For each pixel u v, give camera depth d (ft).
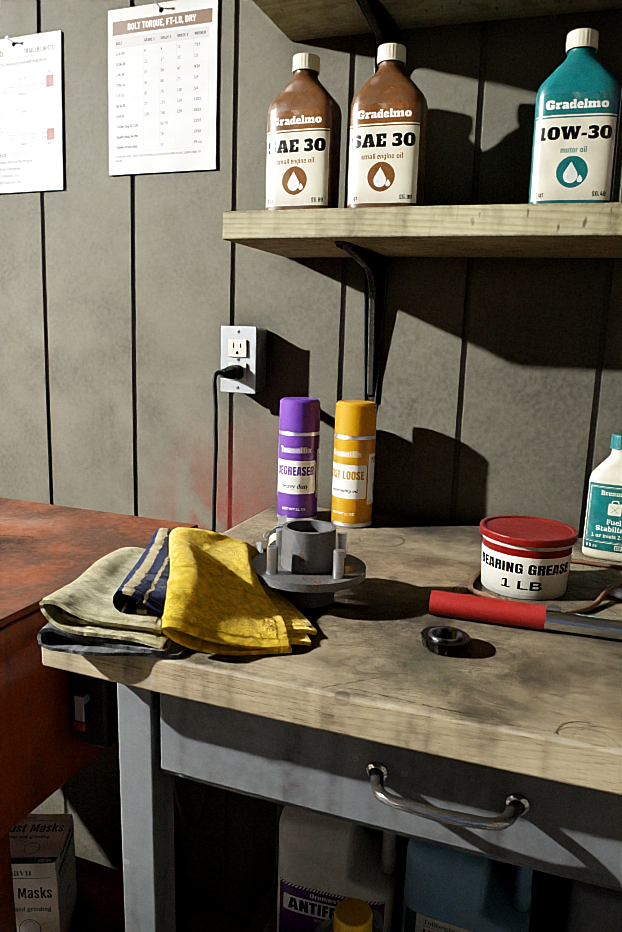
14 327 4.654
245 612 2.305
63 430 4.655
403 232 2.948
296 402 3.624
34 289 4.550
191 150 4.010
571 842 2.004
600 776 1.759
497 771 2.045
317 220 3.064
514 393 3.646
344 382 3.946
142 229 4.214
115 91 4.109
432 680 2.071
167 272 4.205
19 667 2.737
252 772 2.339
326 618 2.501
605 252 3.182
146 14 3.965
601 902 3.058
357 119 3.204
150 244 4.213
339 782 2.232
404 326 3.781
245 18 3.792
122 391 4.449
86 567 3.218
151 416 4.407
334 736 2.210
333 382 3.968
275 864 4.661
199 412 4.288
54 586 2.968
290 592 2.597
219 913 4.839
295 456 3.672
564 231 2.738
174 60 3.954
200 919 4.781
